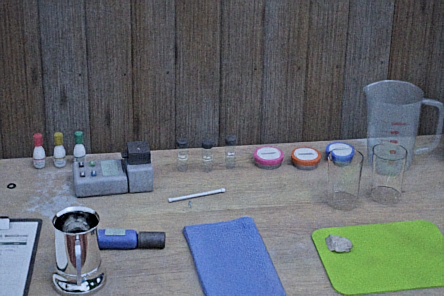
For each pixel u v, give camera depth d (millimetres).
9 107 2304
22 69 2267
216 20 2287
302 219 2058
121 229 1954
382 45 2381
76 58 2275
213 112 2385
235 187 2161
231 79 2361
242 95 2381
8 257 1911
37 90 2292
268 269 1888
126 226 2021
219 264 1900
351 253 1951
